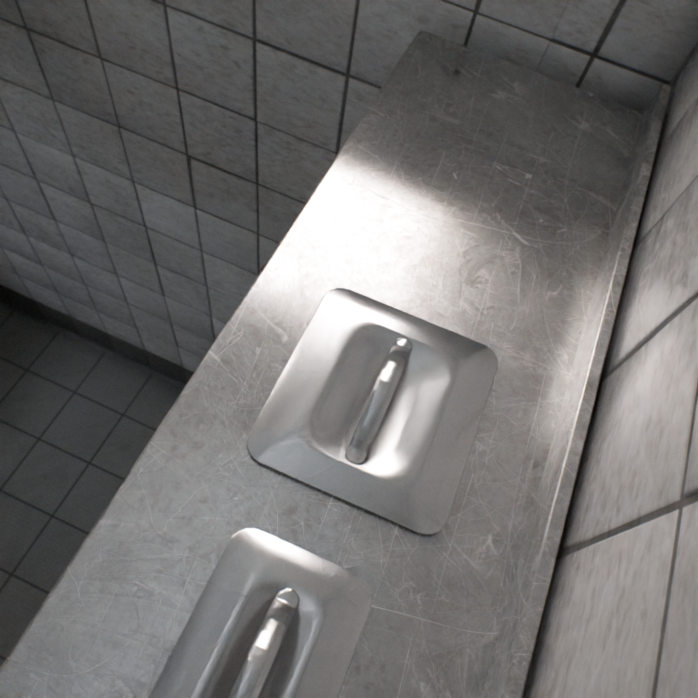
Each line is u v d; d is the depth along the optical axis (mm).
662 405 366
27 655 380
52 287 2021
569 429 463
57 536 1956
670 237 482
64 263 1827
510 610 416
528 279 574
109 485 2053
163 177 1276
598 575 351
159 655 388
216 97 1032
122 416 2176
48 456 2076
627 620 299
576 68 750
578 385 490
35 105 1254
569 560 400
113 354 2286
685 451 317
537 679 369
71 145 1318
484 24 751
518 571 435
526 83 717
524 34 742
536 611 390
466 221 600
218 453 457
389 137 645
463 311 547
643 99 747
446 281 561
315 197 592
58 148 1347
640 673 270
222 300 1609
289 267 548
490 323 544
